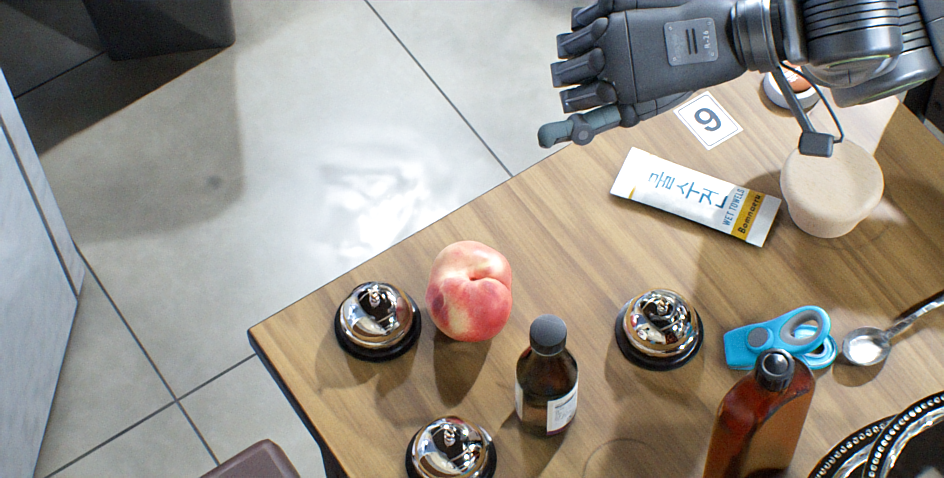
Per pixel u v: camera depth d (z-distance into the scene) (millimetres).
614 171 1802
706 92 1850
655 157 1798
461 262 1662
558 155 1815
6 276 2238
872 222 1762
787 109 1836
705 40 1398
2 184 2197
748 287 1727
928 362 1680
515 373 1598
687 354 1686
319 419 1666
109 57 2790
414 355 1699
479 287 1644
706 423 1653
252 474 1932
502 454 1642
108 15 2683
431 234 1769
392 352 1695
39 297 2376
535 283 1736
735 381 1675
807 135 1410
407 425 1660
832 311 1711
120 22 2703
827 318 1638
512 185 1797
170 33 2749
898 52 1376
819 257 1743
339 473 1653
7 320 2255
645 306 1669
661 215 1773
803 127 1413
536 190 1793
